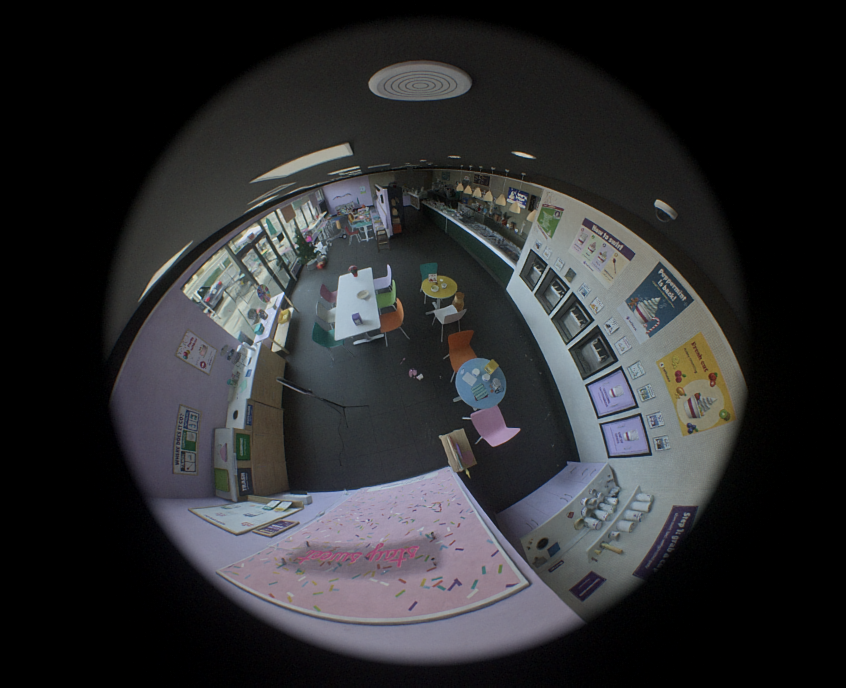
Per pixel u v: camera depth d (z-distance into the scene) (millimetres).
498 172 3668
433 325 3387
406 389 2653
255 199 891
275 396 2193
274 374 2342
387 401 2537
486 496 1665
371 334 3280
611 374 1418
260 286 2502
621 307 1116
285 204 3692
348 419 2344
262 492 1006
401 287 4090
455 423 2334
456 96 125
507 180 4265
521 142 371
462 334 2369
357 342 3128
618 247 953
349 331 2408
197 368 958
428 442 2180
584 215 1243
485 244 4035
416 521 651
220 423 1119
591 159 214
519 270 3136
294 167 519
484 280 4267
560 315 2350
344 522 679
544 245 2212
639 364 910
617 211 717
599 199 853
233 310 4147
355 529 590
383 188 4351
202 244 899
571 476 1334
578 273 1688
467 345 2562
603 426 1349
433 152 1132
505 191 4674
